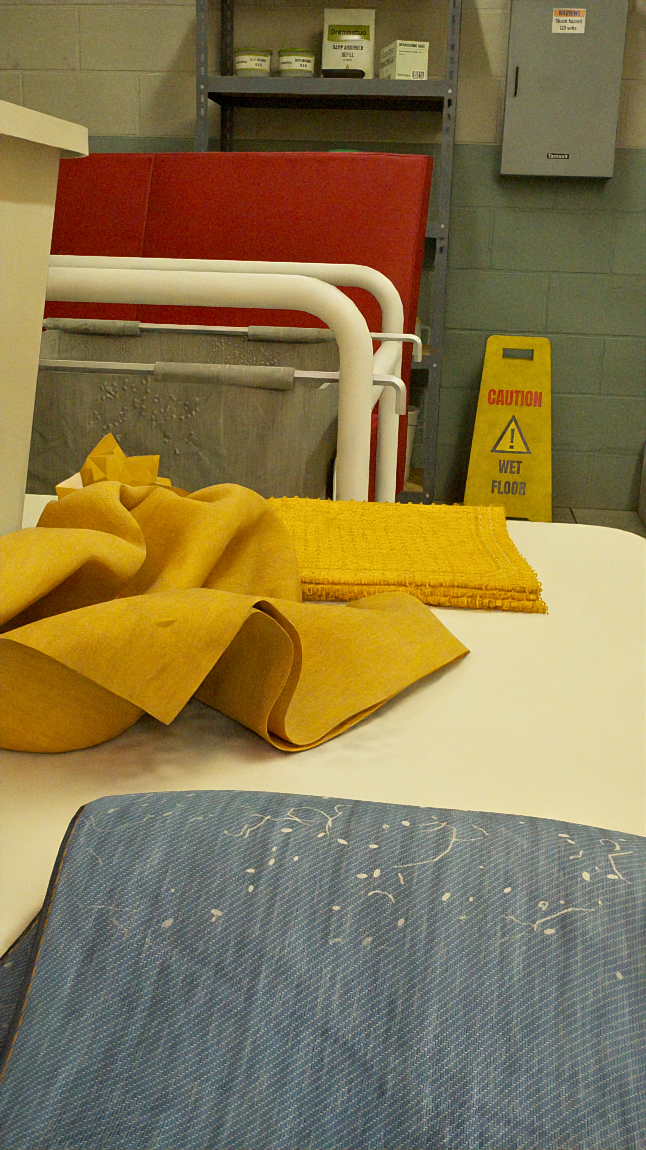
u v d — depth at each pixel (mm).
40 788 317
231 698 351
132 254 2614
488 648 439
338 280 1097
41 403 768
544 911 205
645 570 554
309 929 201
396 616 401
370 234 2429
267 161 2518
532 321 3847
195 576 376
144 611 302
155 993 193
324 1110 175
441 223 3391
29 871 276
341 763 339
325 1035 186
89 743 337
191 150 3808
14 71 3798
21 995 198
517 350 3881
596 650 441
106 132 3821
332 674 377
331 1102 176
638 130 3639
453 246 3805
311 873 211
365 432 717
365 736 358
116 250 2620
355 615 393
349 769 335
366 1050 184
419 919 203
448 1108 174
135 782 323
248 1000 191
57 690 328
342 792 321
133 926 205
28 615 351
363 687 370
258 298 698
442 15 3606
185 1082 179
